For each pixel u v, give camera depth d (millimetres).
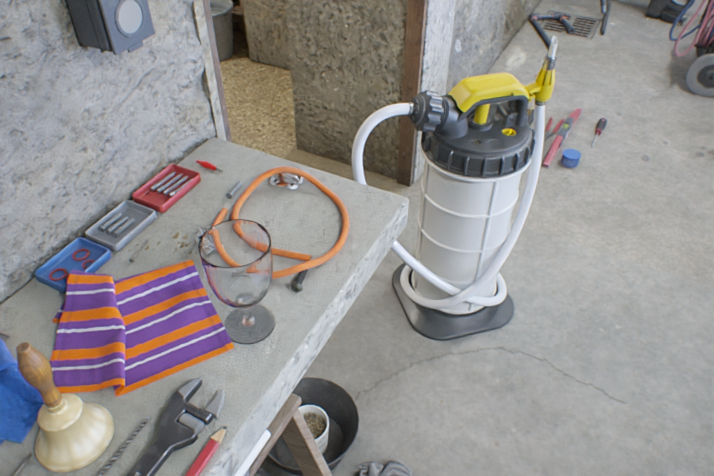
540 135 1528
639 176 2353
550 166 2400
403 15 1899
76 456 632
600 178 2342
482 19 2587
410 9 1855
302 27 2104
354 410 1476
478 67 2807
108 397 699
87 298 787
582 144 2517
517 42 3239
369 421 1564
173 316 785
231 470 675
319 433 1462
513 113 1447
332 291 823
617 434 1539
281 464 1361
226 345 752
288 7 2081
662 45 3217
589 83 2905
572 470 1468
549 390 1635
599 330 1788
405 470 1444
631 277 1949
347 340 1758
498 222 1551
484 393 1627
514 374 1673
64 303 804
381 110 1363
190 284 828
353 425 1471
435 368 1687
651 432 1543
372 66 2069
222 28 2952
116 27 752
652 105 2754
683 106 2748
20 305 803
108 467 632
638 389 1638
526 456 1494
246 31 3134
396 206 958
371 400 1610
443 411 1587
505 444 1518
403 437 1531
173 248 885
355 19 1988
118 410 687
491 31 2813
